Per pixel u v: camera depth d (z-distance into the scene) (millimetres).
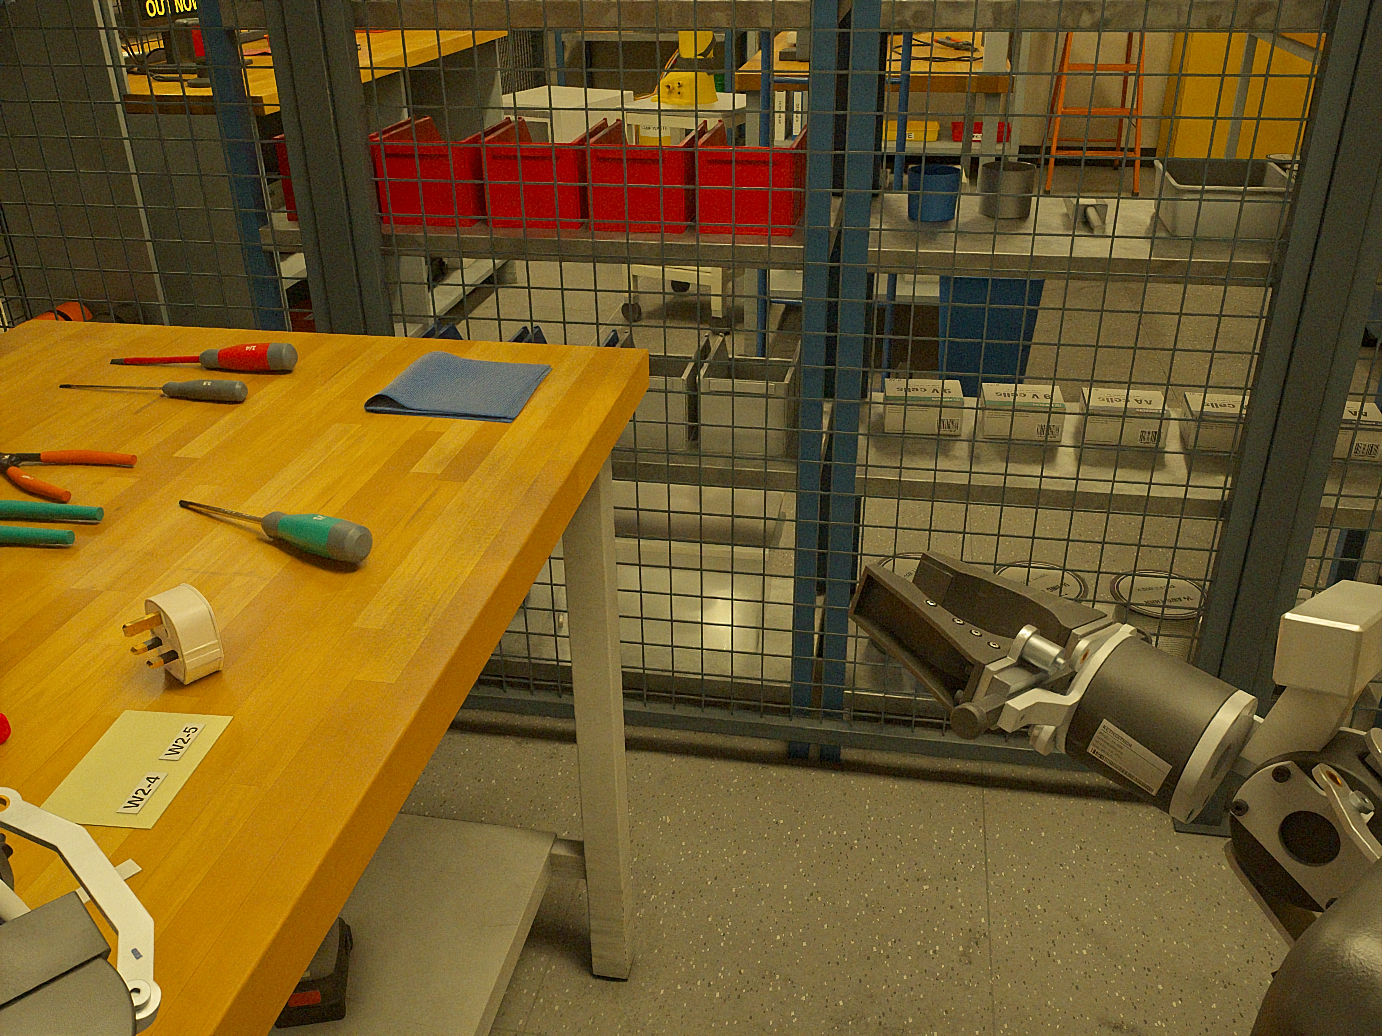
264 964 573
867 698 2026
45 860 629
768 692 2058
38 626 833
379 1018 1364
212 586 878
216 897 603
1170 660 475
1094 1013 1622
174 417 1168
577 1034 1604
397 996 1391
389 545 930
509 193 1796
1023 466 1866
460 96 4442
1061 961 1702
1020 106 5898
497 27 1640
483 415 1149
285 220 1884
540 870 1569
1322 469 1649
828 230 1681
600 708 1465
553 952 1730
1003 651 478
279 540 940
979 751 1964
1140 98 5796
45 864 626
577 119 5245
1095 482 1812
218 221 2922
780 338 4104
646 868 1876
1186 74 1474
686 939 1748
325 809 661
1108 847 1902
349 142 1691
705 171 1730
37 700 755
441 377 1235
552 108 1634
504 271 4722
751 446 1912
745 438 1908
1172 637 2006
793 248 1703
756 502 2153
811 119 1617
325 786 678
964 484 1818
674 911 1796
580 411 1166
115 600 862
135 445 1109
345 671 779
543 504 989
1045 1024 1607
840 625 1969
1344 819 395
